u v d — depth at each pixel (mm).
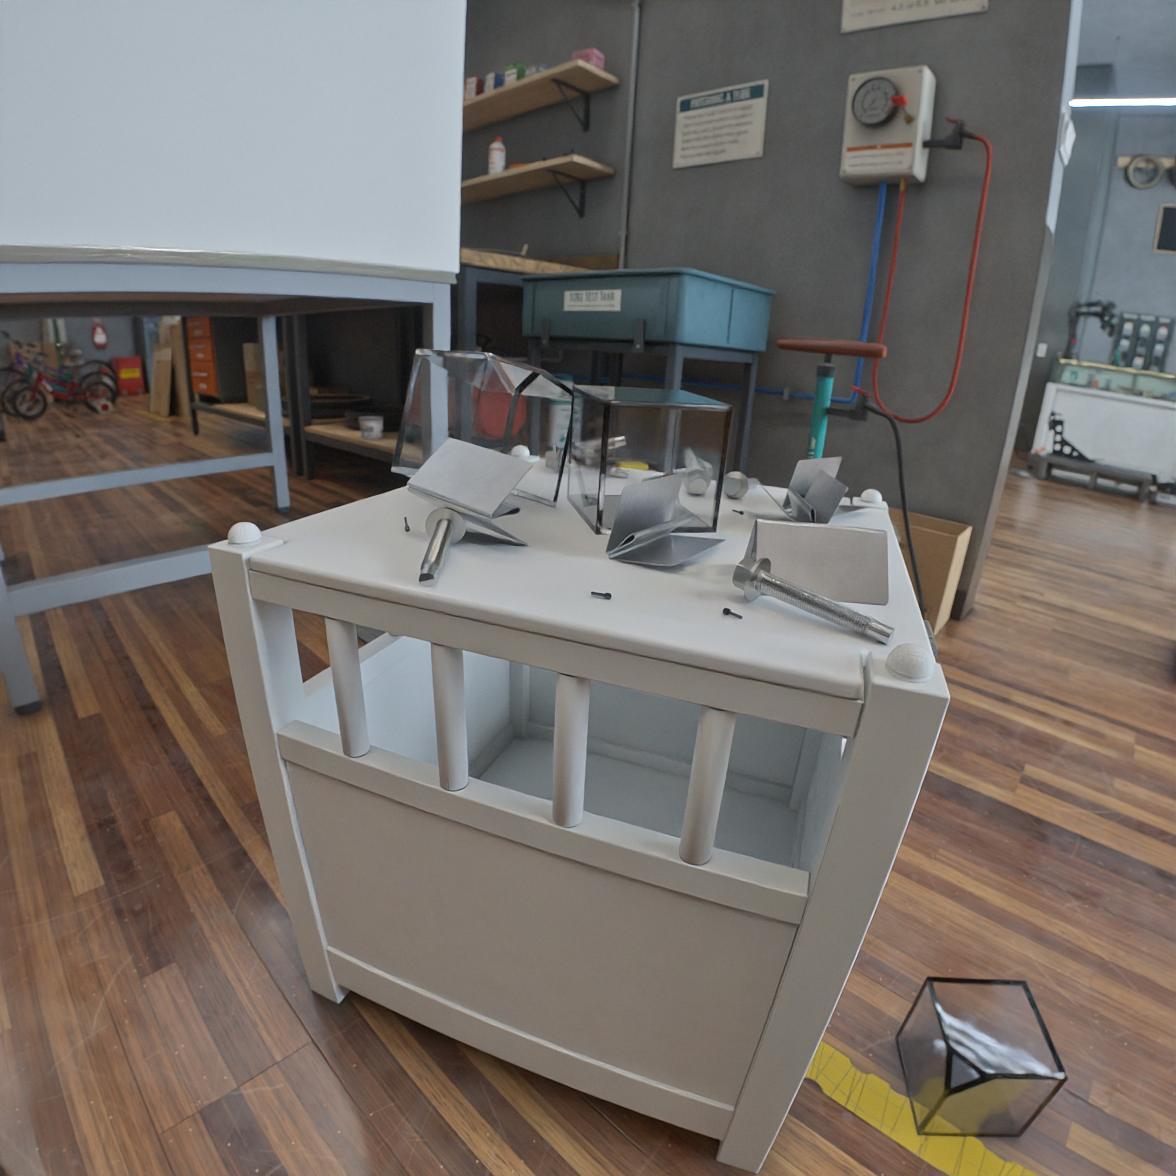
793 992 356
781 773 802
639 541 438
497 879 417
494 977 461
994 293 1353
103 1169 388
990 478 1472
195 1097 458
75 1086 443
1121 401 5037
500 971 456
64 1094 434
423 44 1083
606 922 395
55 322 5931
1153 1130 440
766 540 381
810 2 1411
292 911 527
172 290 941
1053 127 1158
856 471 1710
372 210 1136
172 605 1407
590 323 1591
